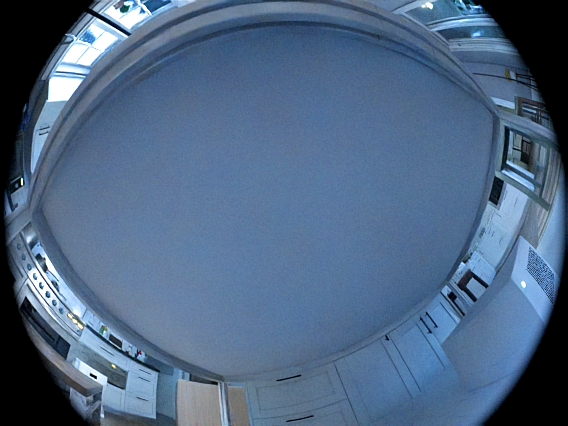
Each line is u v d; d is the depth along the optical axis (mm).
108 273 184
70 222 112
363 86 150
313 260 265
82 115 50
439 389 188
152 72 88
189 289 240
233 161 167
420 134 197
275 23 88
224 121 145
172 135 135
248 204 195
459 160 254
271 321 339
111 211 144
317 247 253
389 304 512
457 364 146
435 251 428
